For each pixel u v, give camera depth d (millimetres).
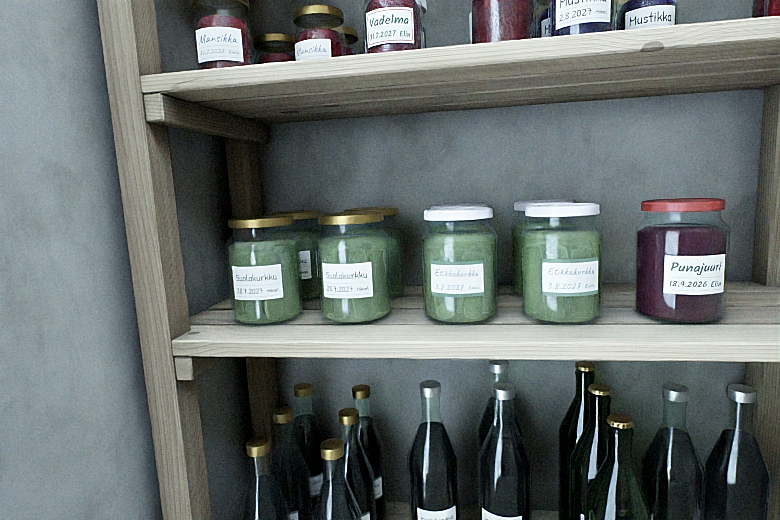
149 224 552
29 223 460
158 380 582
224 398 818
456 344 522
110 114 569
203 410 753
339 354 545
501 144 769
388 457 884
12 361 440
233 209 809
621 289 724
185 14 728
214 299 793
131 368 595
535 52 465
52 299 484
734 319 552
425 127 783
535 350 509
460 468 865
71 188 511
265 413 859
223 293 822
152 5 555
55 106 493
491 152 773
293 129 817
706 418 784
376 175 807
